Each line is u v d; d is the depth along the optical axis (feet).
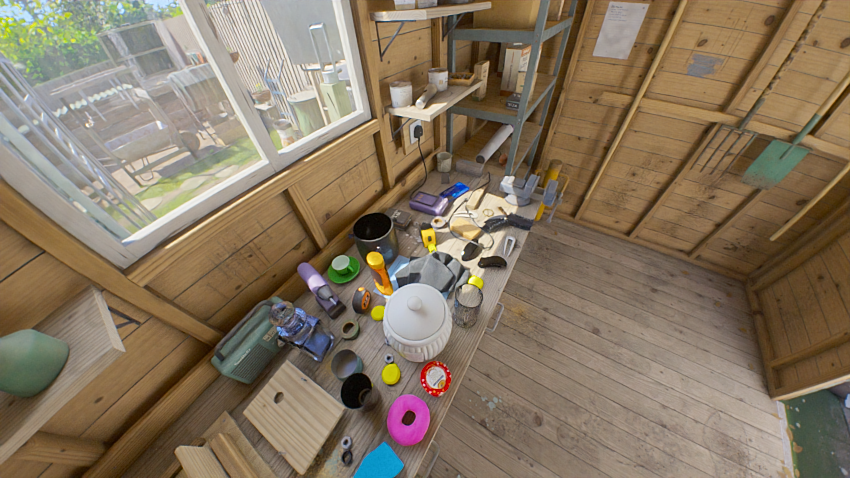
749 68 3.426
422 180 4.110
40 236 1.004
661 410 3.867
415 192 3.888
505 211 3.457
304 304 2.613
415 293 1.826
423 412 1.782
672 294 5.340
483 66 3.701
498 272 2.755
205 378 2.021
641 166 5.346
